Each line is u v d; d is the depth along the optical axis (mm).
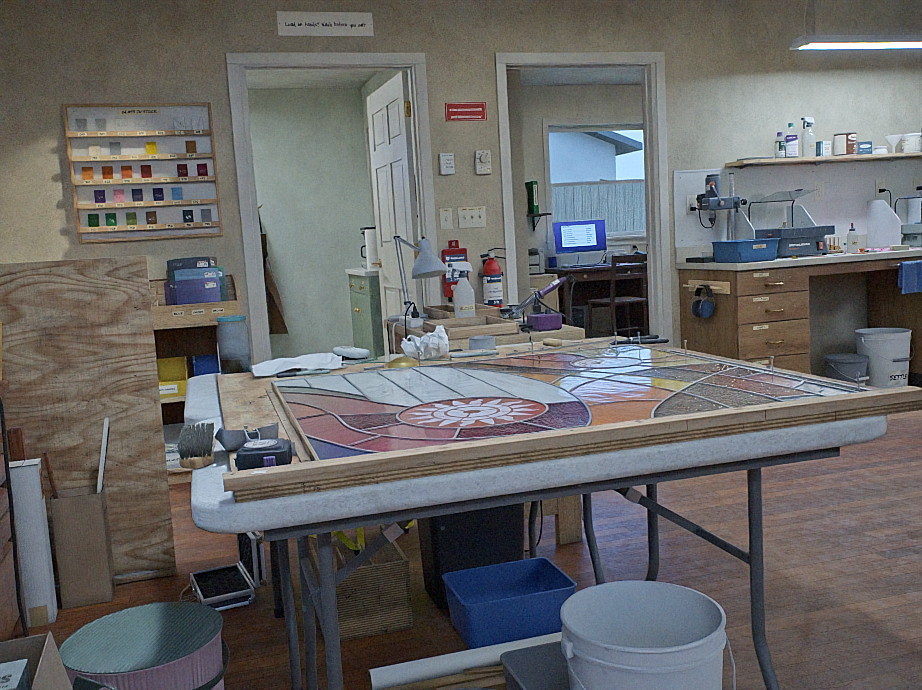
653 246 5334
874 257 4977
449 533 2584
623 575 2802
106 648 1751
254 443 1352
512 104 6756
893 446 4143
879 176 5690
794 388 1730
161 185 4468
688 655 1545
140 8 4374
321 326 7881
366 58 4693
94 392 2985
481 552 2622
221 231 4562
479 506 1407
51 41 4279
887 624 2377
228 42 4504
